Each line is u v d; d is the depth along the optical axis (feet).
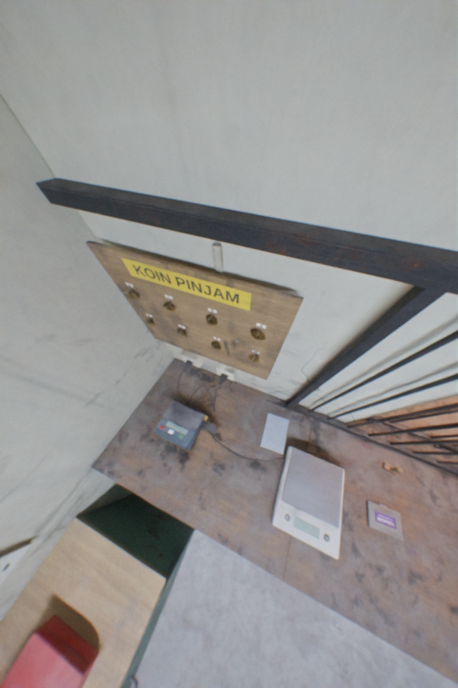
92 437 2.243
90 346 1.791
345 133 0.596
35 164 1.066
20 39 0.709
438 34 0.430
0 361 1.230
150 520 3.193
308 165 0.689
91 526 2.421
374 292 0.985
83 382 1.861
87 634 1.925
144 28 0.579
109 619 1.984
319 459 2.385
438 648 1.656
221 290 1.157
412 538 2.071
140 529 2.841
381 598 1.814
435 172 0.591
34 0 0.618
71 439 1.973
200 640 3.345
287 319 1.144
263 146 0.693
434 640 1.680
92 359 1.862
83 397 1.924
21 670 1.674
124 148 0.880
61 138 0.955
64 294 1.433
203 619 3.480
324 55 0.503
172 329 1.950
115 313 1.917
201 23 0.535
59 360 1.573
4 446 1.426
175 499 2.213
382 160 0.612
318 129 0.611
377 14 0.437
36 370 1.442
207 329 1.651
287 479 2.229
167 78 0.646
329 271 0.986
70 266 1.403
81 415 1.981
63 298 1.436
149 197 0.982
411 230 0.727
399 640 1.675
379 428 2.763
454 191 0.607
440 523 2.152
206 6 0.511
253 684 3.109
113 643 1.898
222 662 3.222
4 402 1.329
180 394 2.956
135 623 1.973
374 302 1.032
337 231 0.793
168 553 2.612
